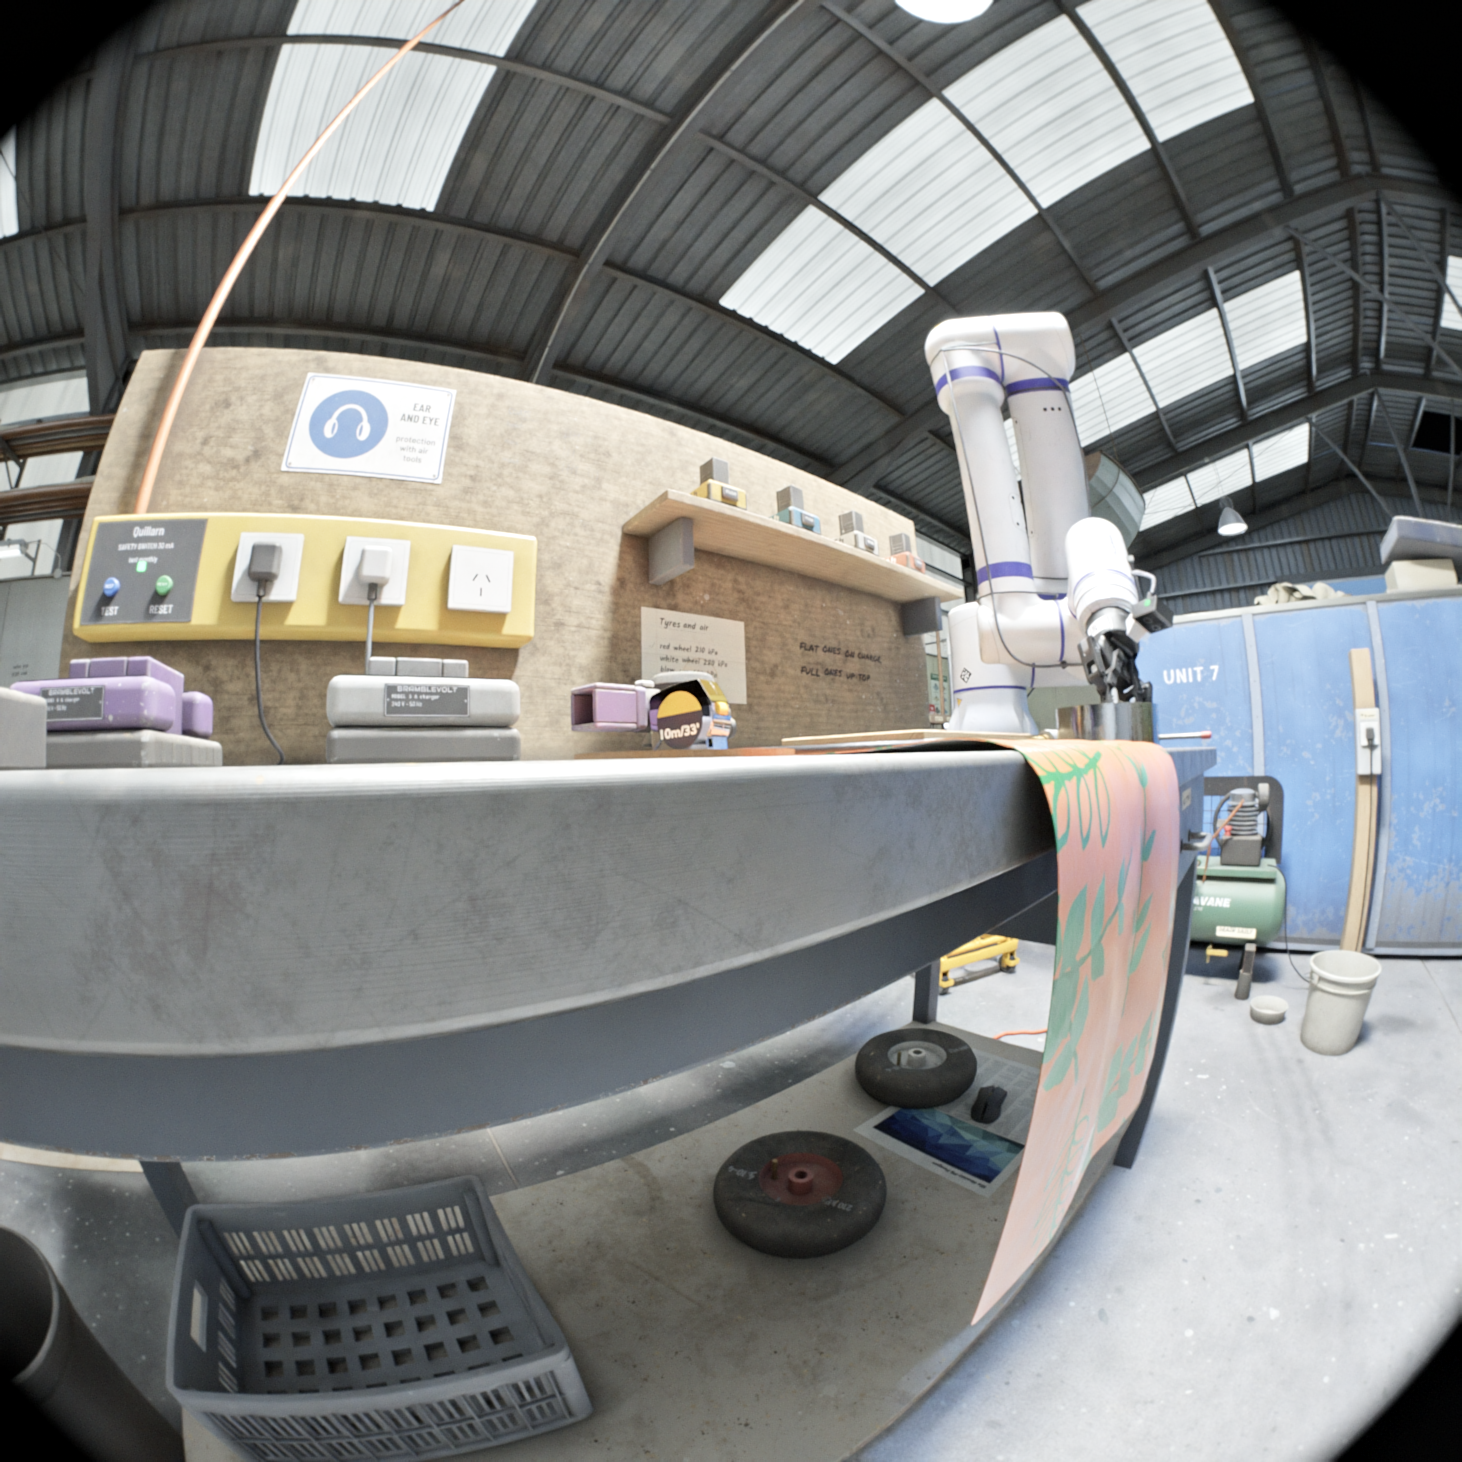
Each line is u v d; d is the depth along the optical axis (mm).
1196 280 2758
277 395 520
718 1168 769
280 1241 357
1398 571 1067
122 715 214
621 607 851
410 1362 309
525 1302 388
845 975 152
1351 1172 358
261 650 545
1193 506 7194
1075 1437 217
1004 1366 398
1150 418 5128
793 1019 139
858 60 1551
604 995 72
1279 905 1201
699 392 5050
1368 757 1047
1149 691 571
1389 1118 390
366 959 54
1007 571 778
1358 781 1103
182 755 280
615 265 3342
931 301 3866
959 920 190
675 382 4873
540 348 3728
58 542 1978
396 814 57
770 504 1044
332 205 1992
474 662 717
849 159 2434
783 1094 997
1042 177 2258
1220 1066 959
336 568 554
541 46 1319
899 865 110
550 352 3616
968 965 2134
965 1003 1773
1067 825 147
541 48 1335
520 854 66
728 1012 127
